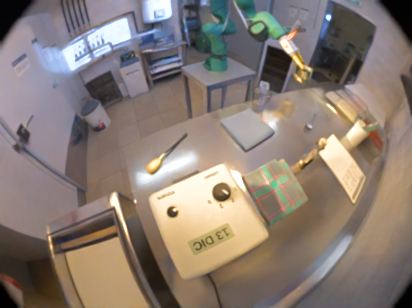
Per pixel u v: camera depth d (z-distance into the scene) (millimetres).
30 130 569
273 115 602
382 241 140
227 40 2326
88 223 377
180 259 232
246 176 453
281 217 388
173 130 560
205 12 2329
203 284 306
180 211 278
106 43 1428
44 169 750
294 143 526
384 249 111
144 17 1251
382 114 835
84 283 310
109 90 1995
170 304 315
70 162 1148
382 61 574
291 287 277
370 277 91
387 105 882
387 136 591
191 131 555
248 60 2210
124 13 1152
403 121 349
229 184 304
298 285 276
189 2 2305
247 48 2044
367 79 1072
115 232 434
